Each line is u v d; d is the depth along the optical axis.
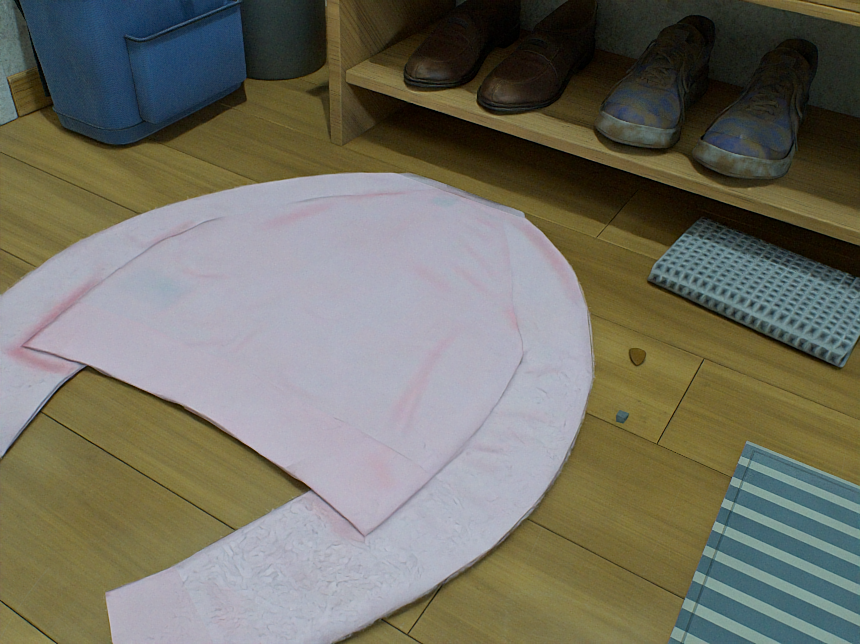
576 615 0.614
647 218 1.044
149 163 1.089
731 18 1.076
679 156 0.949
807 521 0.686
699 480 0.720
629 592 0.631
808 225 0.868
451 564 0.627
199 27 1.091
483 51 1.121
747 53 1.088
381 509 0.658
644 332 0.871
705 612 0.617
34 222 0.973
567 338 0.835
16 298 0.853
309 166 1.103
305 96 1.266
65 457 0.706
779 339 0.859
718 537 0.670
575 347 0.824
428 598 0.620
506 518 0.661
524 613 0.614
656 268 0.920
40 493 0.676
